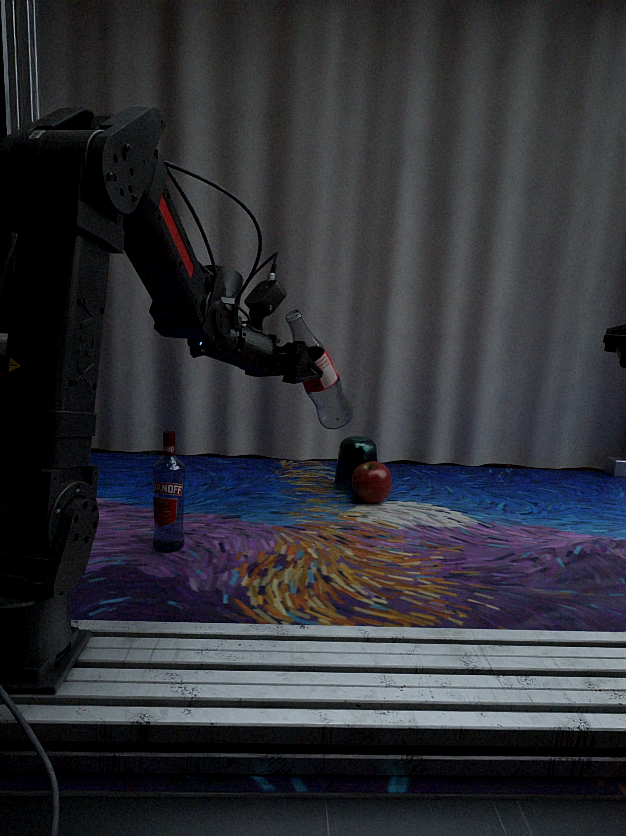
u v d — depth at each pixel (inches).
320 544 29.45
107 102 40.94
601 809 14.29
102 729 14.16
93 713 14.40
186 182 41.87
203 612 22.31
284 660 17.00
